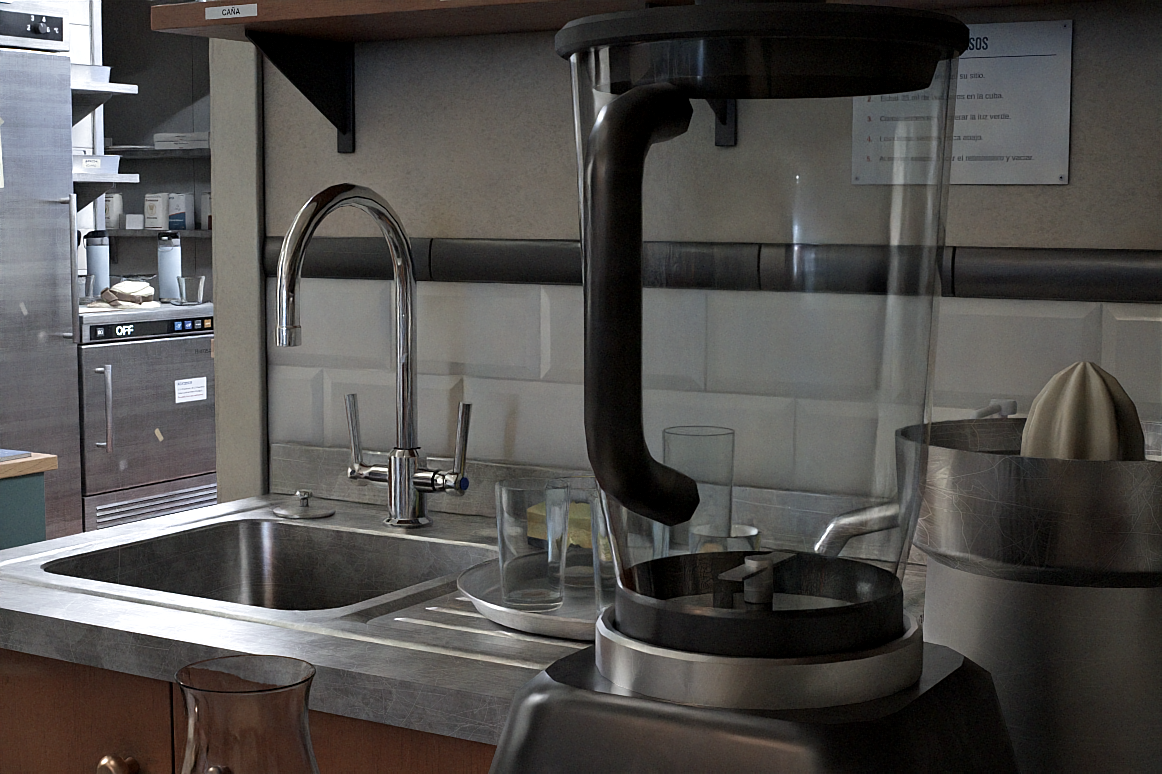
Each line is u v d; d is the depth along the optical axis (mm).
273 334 2038
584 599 1485
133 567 1713
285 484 2018
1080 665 772
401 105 1915
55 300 5281
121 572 1699
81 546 1686
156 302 6122
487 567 1535
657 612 633
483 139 1864
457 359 1906
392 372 1958
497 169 1858
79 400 5420
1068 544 756
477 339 1891
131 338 5573
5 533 3209
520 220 1849
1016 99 1563
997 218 1585
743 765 595
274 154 2014
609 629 655
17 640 1431
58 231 5276
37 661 1461
